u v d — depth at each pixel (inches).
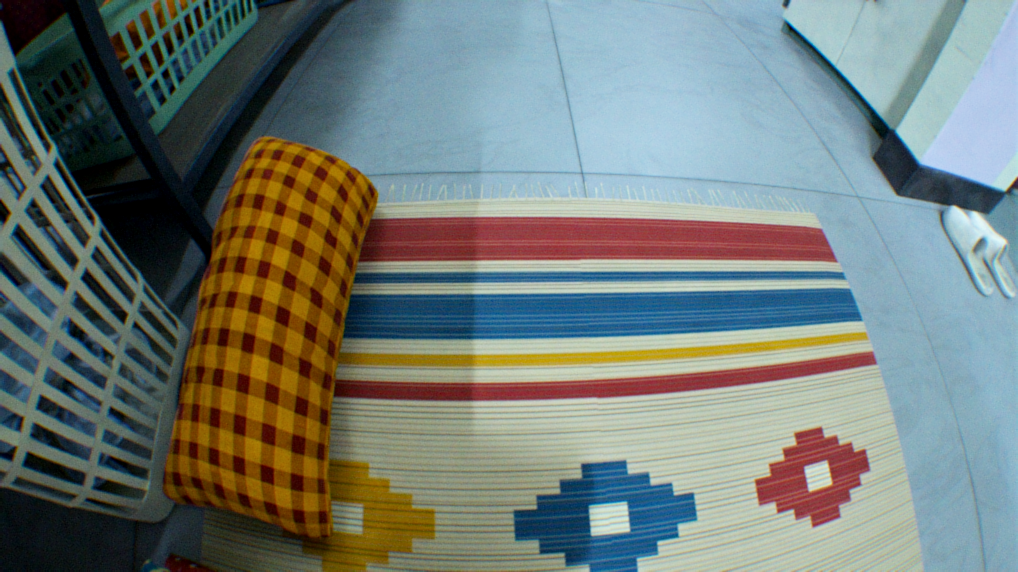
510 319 20.23
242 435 11.35
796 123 33.59
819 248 24.55
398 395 17.69
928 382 19.31
